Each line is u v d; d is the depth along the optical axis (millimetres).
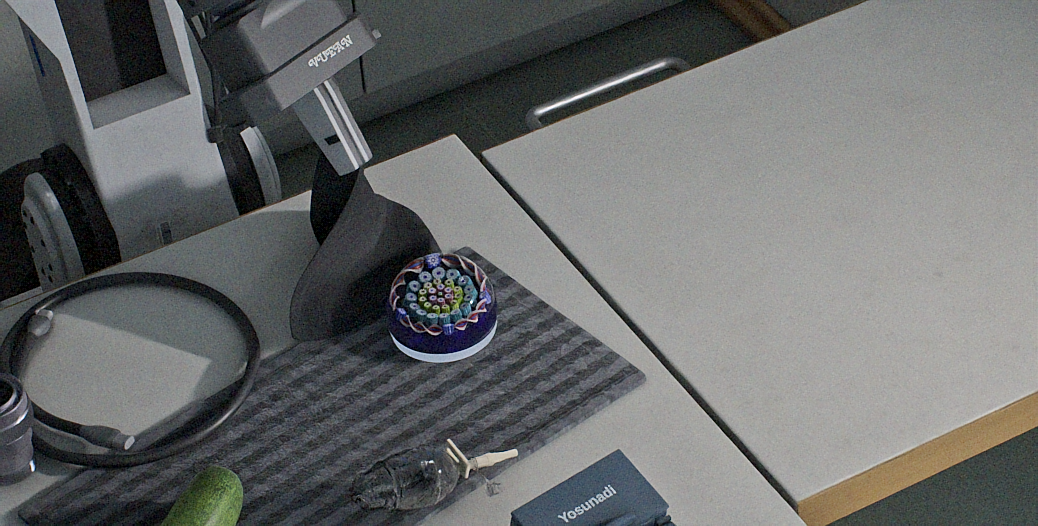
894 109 1935
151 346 1791
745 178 1885
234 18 1696
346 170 1741
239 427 1718
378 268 1835
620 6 3328
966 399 1698
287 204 1898
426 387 1735
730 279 1803
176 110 2083
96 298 1833
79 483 1689
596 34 3335
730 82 1973
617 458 1531
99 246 2080
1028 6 2021
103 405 1750
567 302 1797
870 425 1686
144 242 2093
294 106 1742
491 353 1756
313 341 1778
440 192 1897
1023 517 2653
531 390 1726
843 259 1811
